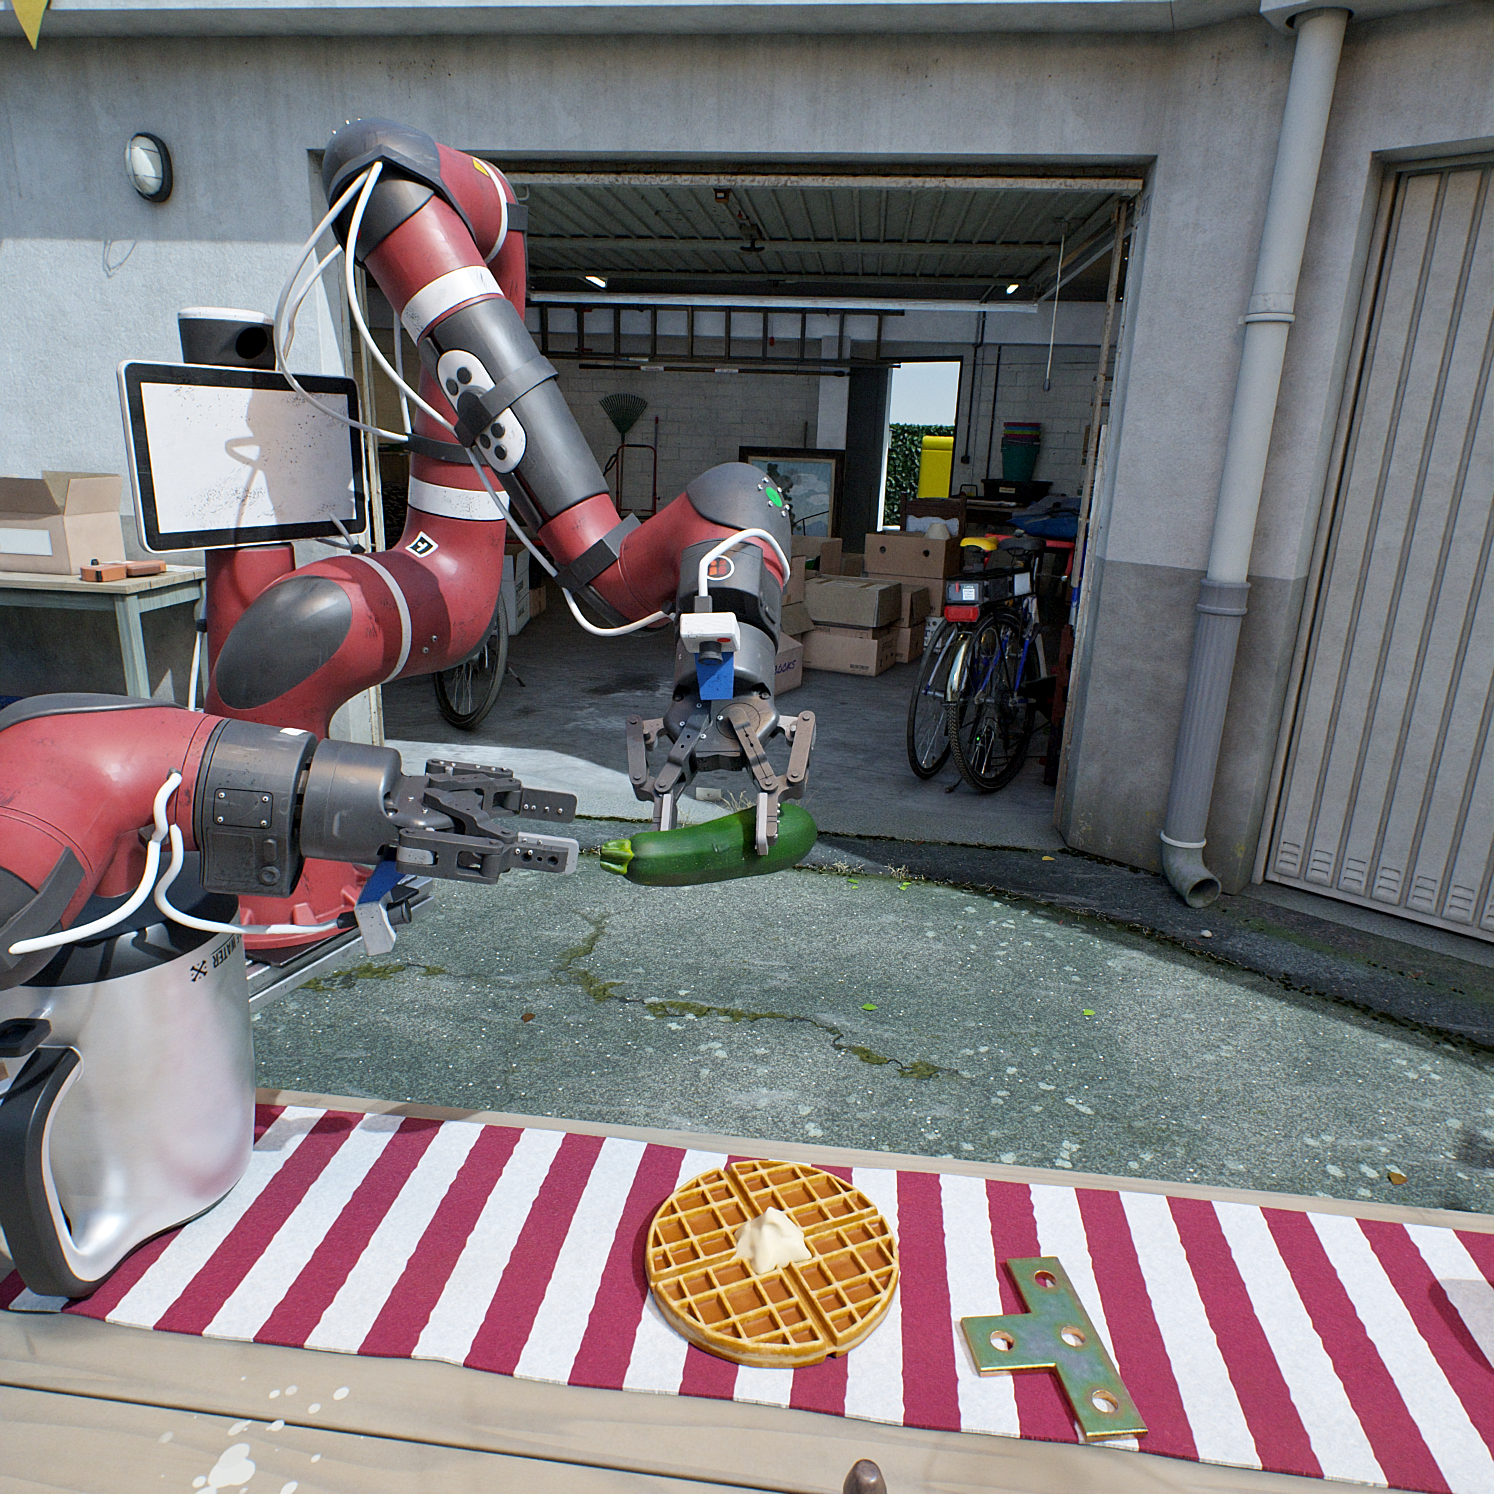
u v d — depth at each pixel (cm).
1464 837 287.5
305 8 286.1
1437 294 268.2
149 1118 68.9
